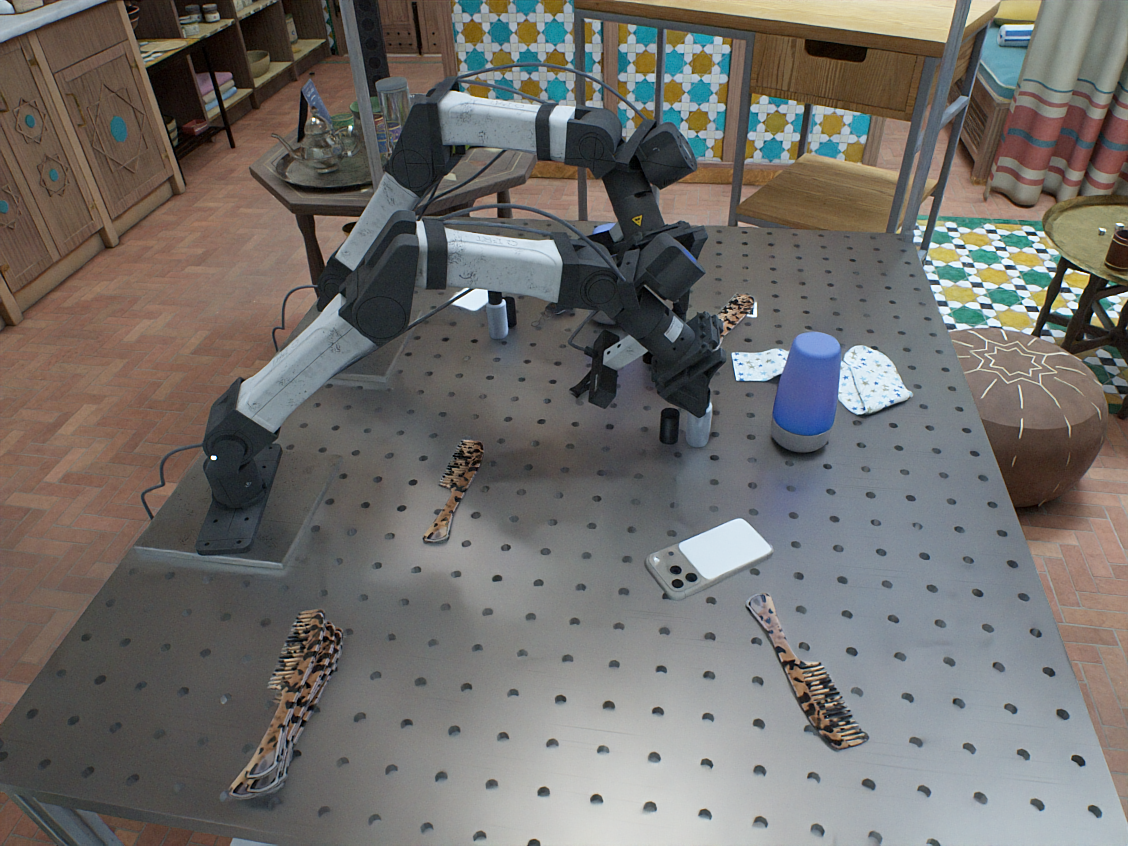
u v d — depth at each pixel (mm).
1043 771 755
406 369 1312
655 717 818
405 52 5527
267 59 4878
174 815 757
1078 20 2879
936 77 1981
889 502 1037
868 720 804
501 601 940
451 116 1052
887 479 1070
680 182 3669
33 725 835
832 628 892
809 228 2244
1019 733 785
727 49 3280
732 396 1222
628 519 1033
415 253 853
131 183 3470
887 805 738
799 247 1581
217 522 1027
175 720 835
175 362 2697
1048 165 3231
